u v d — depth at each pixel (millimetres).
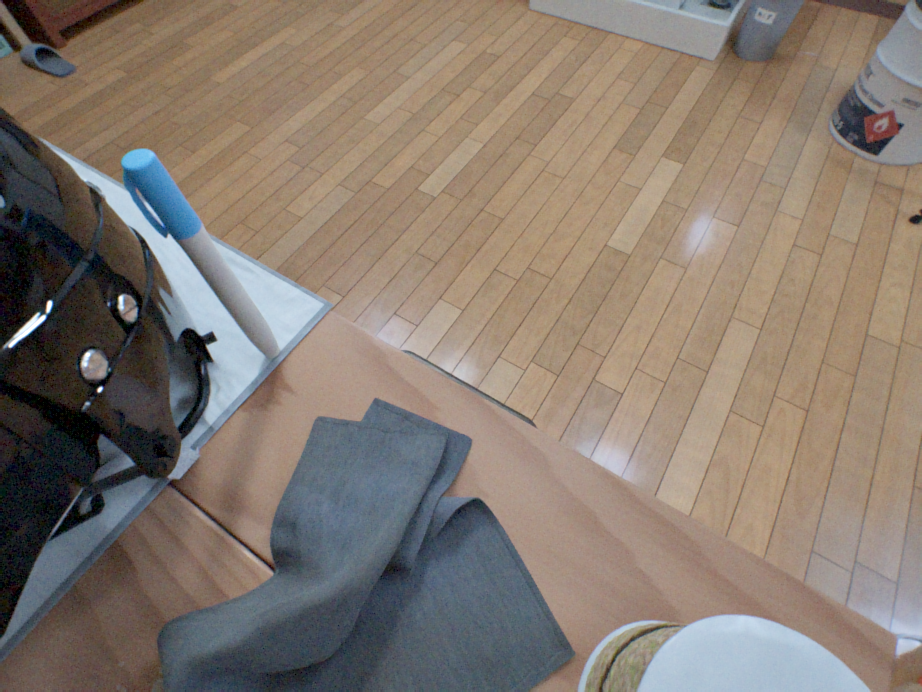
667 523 238
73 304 156
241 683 201
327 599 193
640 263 1366
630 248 1395
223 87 1861
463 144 1652
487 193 1526
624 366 1199
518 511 242
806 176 1531
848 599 929
